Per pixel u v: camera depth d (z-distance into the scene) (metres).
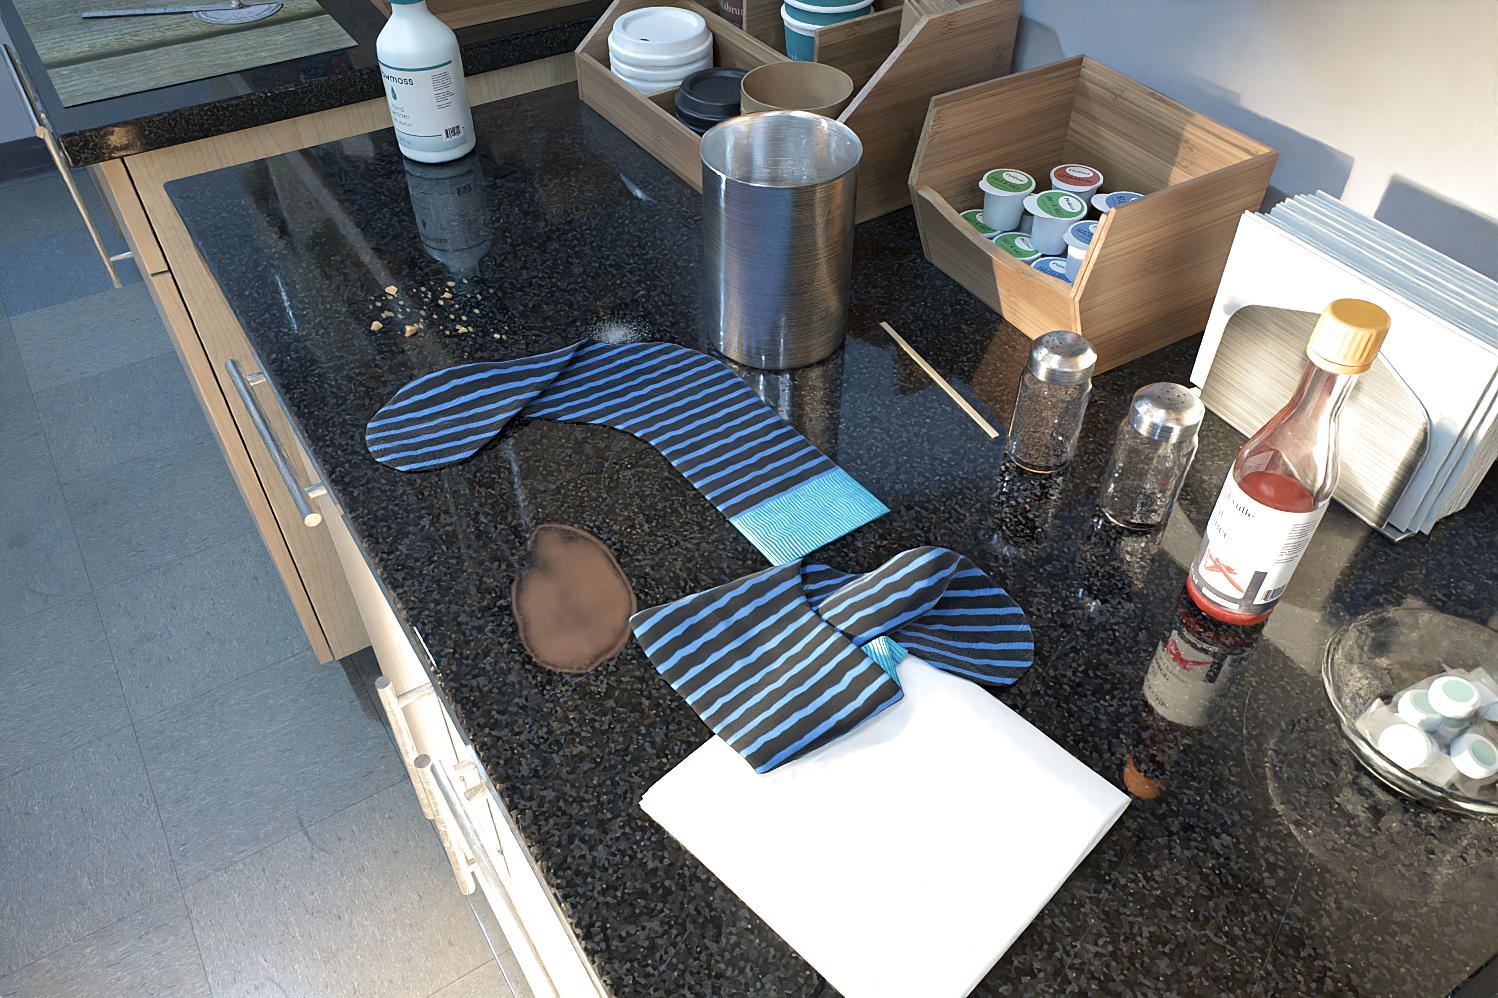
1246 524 0.555
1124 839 0.512
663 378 0.754
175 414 2.155
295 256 0.867
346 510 0.668
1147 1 0.789
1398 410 0.614
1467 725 0.534
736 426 0.718
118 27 1.178
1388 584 0.624
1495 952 0.477
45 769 1.594
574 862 0.504
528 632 0.599
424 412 0.726
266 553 1.892
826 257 0.712
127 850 1.504
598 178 0.956
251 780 1.579
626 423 0.720
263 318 0.807
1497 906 0.491
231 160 1.116
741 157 0.752
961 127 0.789
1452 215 0.669
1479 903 0.492
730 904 0.490
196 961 1.397
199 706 1.669
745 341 0.752
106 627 1.778
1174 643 0.594
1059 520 0.660
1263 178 0.718
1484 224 0.656
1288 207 0.662
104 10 1.210
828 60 0.926
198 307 1.185
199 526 1.938
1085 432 0.717
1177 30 0.777
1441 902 0.492
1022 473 0.689
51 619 1.790
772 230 0.687
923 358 0.774
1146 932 0.481
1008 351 0.779
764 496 0.671
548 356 0.757
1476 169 0.648
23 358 2.280
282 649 1.745
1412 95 0.662
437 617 0.607
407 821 1.532
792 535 0.647
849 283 0.758
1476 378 0.572
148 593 1.829
